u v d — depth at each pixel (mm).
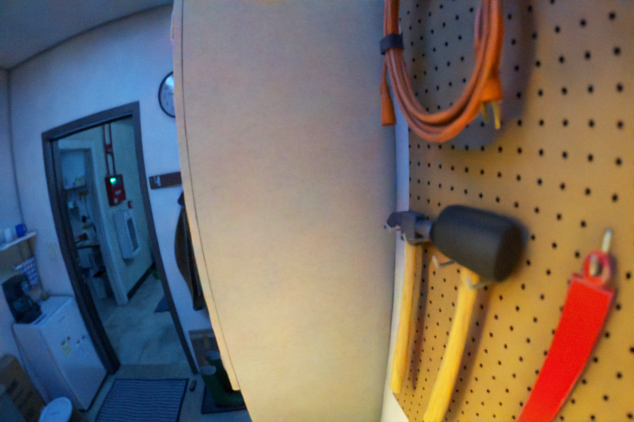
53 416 736
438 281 331
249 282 426
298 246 437
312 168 417
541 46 131
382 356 553
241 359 452
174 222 1505
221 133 367
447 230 226
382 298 512
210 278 406
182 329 1651
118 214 2687
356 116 420
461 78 240
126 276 2822
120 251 2764
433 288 344
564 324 115
